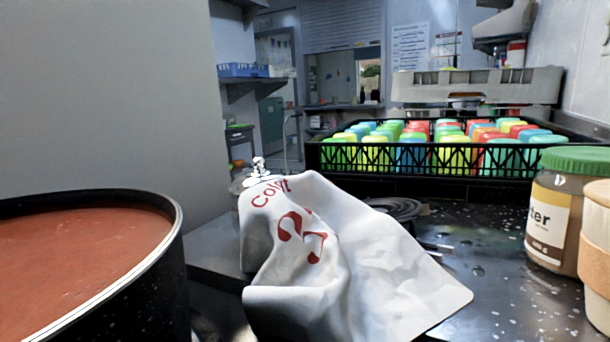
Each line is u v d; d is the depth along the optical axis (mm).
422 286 299
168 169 607
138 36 532
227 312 305
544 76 908
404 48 3980
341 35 4297
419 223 455
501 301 283
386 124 863
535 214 328
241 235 326
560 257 308
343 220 365
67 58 440
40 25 411
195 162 669
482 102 1260
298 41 4607
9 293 163
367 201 475
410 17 3866
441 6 3682
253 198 324
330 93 8970
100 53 479
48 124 425
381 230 343
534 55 1463
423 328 254
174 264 183
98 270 179
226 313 304
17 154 398
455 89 1013
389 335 251
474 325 257
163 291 167
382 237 338
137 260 188
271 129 5925
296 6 4480
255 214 315
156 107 573
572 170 290
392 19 3968
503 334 247
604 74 642
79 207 290
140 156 551
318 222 336
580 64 796
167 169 605
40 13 410
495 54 2553
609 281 222
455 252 370
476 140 679
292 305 238
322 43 4455
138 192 276
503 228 424
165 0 575
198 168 677
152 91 564
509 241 389
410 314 266
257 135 3652
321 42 4457
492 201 506
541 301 281
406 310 271
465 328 255
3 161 386
